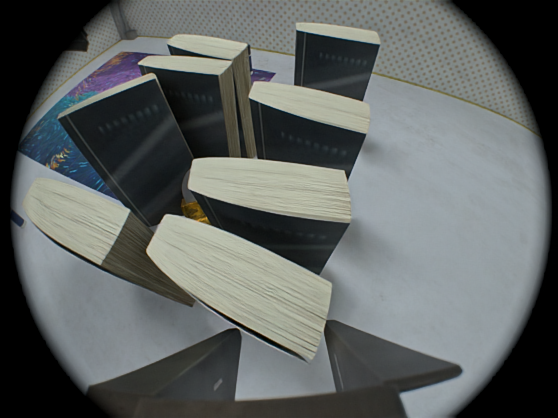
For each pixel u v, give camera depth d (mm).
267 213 149
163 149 258
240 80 274
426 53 460
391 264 308
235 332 126
